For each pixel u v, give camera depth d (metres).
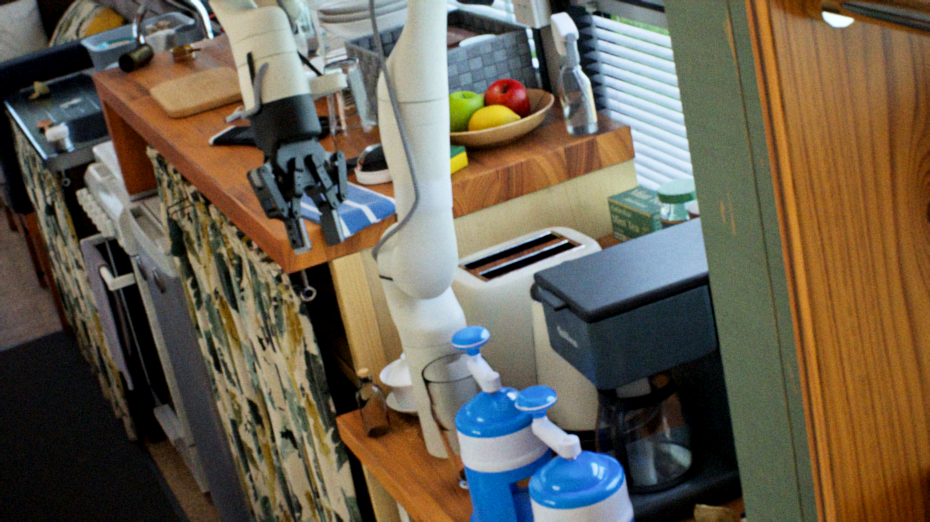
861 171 0.700
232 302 2.924
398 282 2.162
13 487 4.558
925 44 0.697
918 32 0.603
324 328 2.765
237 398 3.264
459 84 2.728
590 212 2.576
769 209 1.054
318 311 2.844
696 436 2.094
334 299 2.849
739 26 1.013
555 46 2.733
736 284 1.133
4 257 6.655
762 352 1.128
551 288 1.950
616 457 1.931
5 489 4.556
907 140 0.706
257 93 1.783
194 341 3.505
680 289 1.887
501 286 2.318
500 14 3.000
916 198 0.716
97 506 4.345
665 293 1.881
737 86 1.041
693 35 1.074
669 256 1.960
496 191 2.496
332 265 2.433
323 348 2.701
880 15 0.620
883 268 0.719
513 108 2.605
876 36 0.685
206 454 3.825
